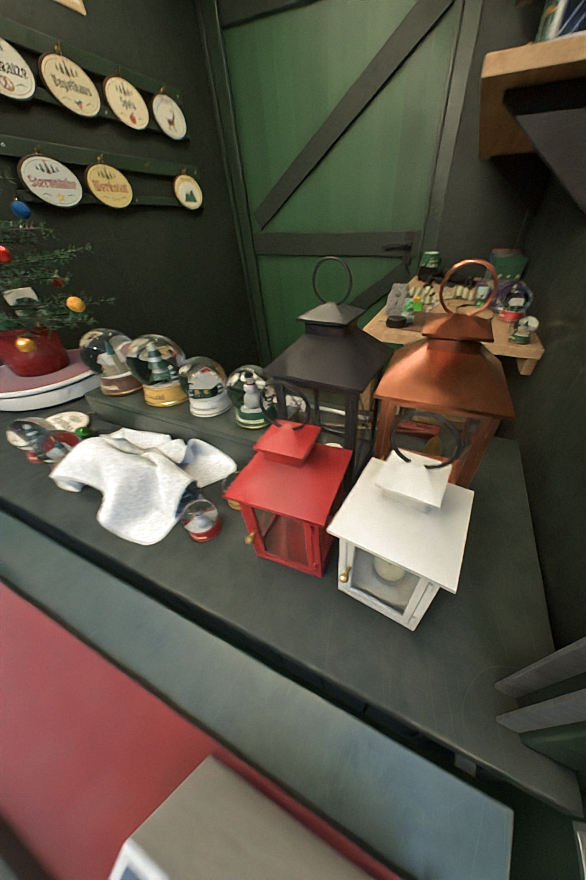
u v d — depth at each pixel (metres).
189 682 0.292
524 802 0.293
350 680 0.261
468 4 0.867
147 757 0.264
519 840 0.286
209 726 0.272
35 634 0.339
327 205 1.342
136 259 1.116
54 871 0.242
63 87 0.804
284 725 0.261
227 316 1.645
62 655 0.322
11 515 0.448
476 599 0.313
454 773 0.229
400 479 0.210
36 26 0.750
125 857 0.170
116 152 0.974
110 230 1.012
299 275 1.595
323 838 0.219
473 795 0.219
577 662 0.177
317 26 1.025
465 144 1.041
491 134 0.690
